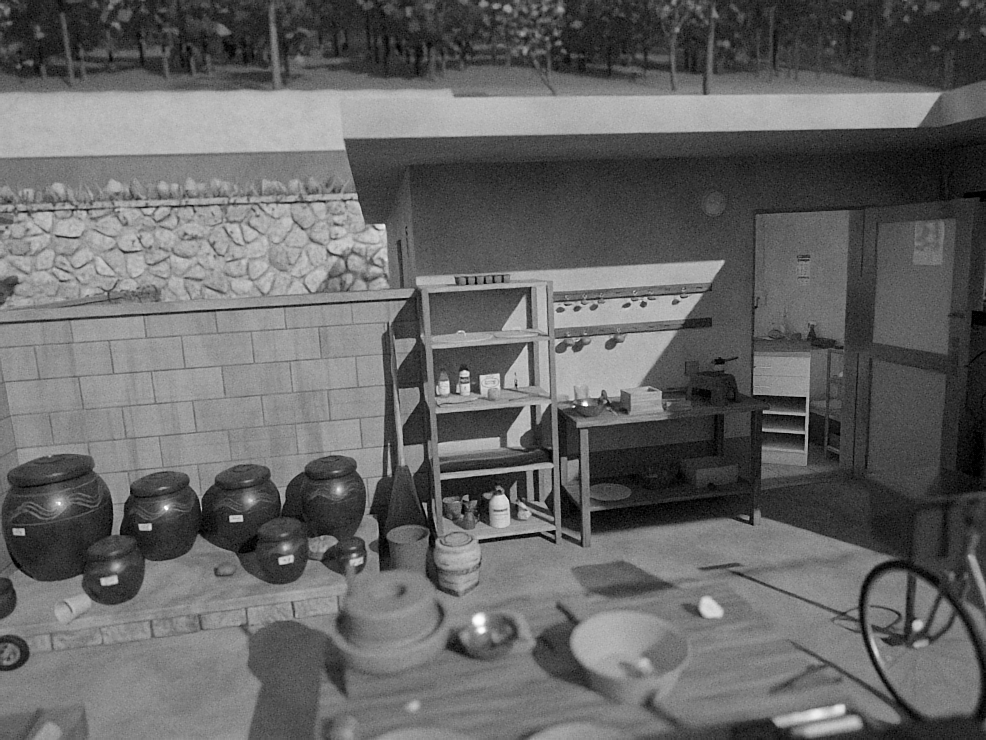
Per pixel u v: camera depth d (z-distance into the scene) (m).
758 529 4.180
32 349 3.830
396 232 6.755
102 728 2.661
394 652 2.019
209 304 3.934
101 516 3.653
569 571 3.759
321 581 3.450
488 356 4.314
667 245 4.414
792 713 1.925
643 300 4.443
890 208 4.390
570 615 2.461
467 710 2.004
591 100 3.183
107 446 3.985
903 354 4.375
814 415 5.813
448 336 4.026
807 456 5.509
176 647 3.200
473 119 3.100
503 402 3.943
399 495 4.064
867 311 4.665
